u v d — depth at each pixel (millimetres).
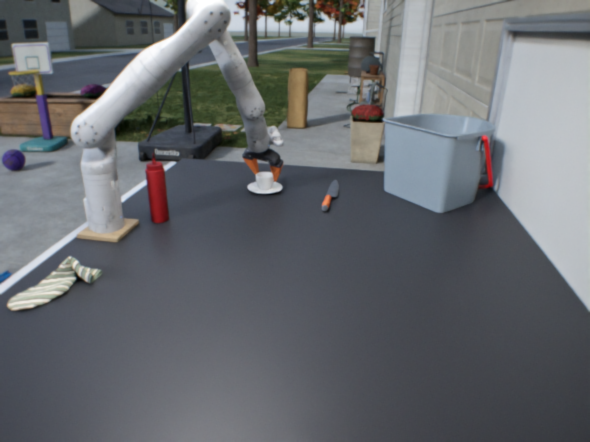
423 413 647
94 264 1041
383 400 671
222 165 1812
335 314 879
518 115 1397
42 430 597
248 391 685
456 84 2632
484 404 662
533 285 986
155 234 1201
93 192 1120
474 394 681
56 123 5433
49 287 925
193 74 13146
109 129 1052
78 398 657
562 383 699
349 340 805
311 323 850
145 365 731
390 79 5371
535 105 1262
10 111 5479
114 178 1139
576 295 947
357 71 9237
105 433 600
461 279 1009
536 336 815
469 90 2301
